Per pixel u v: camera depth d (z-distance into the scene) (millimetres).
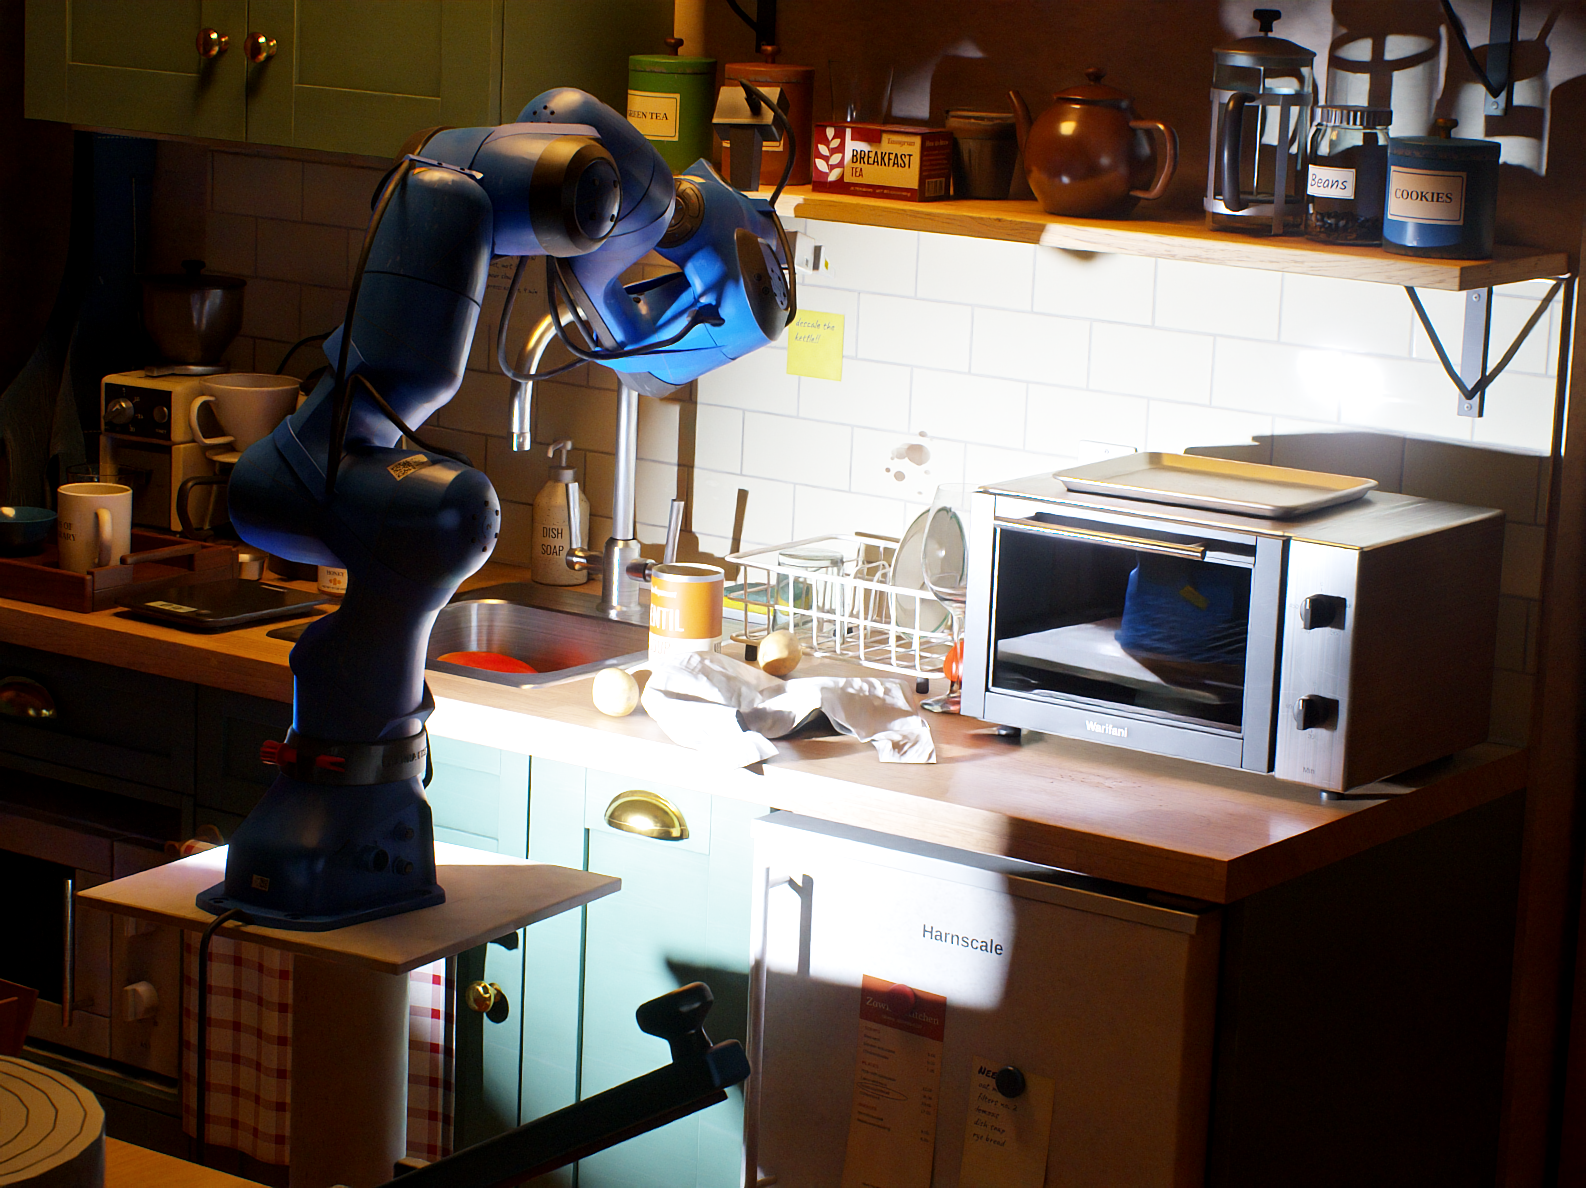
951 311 4327
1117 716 3830
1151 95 4159
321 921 3319
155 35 4545
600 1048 4016
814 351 4439
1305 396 4089
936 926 3696
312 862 3335
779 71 4211
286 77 4426
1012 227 3995
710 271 3801
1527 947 4045
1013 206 4119
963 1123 3707
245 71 4461
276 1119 4191
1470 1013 3978
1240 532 3726
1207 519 3767
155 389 4716
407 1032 3486
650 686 3948
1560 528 3960
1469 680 3885
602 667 4168
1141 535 3787
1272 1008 3618
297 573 4587
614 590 4456
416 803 3414
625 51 4439
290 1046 4173
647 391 3859
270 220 4889
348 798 3375
